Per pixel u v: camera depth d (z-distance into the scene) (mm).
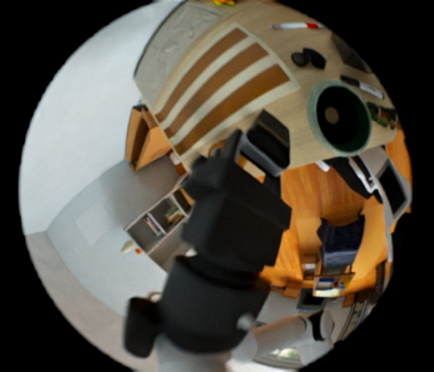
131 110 674
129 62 256
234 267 68
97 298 656
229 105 262
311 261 1115
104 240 1095
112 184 1311
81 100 218
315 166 772
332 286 698
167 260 1588
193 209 103
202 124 342
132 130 848
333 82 60
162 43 181
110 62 170
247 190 87
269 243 92
